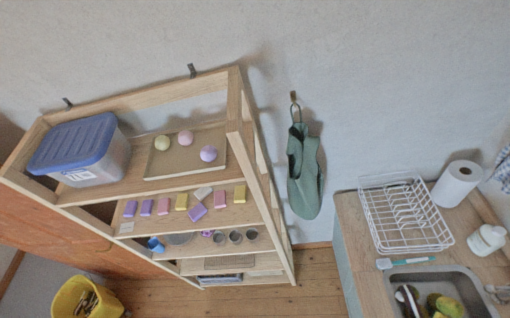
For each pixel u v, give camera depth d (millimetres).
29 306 2557
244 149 666
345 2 656
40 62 805
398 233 1193
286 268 1585
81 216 1049
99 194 908
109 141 823
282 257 1405
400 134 1044
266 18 690
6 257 2813
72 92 896
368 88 866
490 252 1016
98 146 791
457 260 1075
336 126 1013
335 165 1222
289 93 888
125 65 809
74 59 794
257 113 965
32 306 2547
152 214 1215
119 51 771
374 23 697
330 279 1947
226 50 765
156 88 836
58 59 795
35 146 906
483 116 962
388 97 895
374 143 1091
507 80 839
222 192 1148
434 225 1171
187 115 977
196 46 756
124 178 920
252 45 751
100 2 663
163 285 2290
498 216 1070
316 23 698
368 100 907
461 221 1152
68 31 725
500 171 924
